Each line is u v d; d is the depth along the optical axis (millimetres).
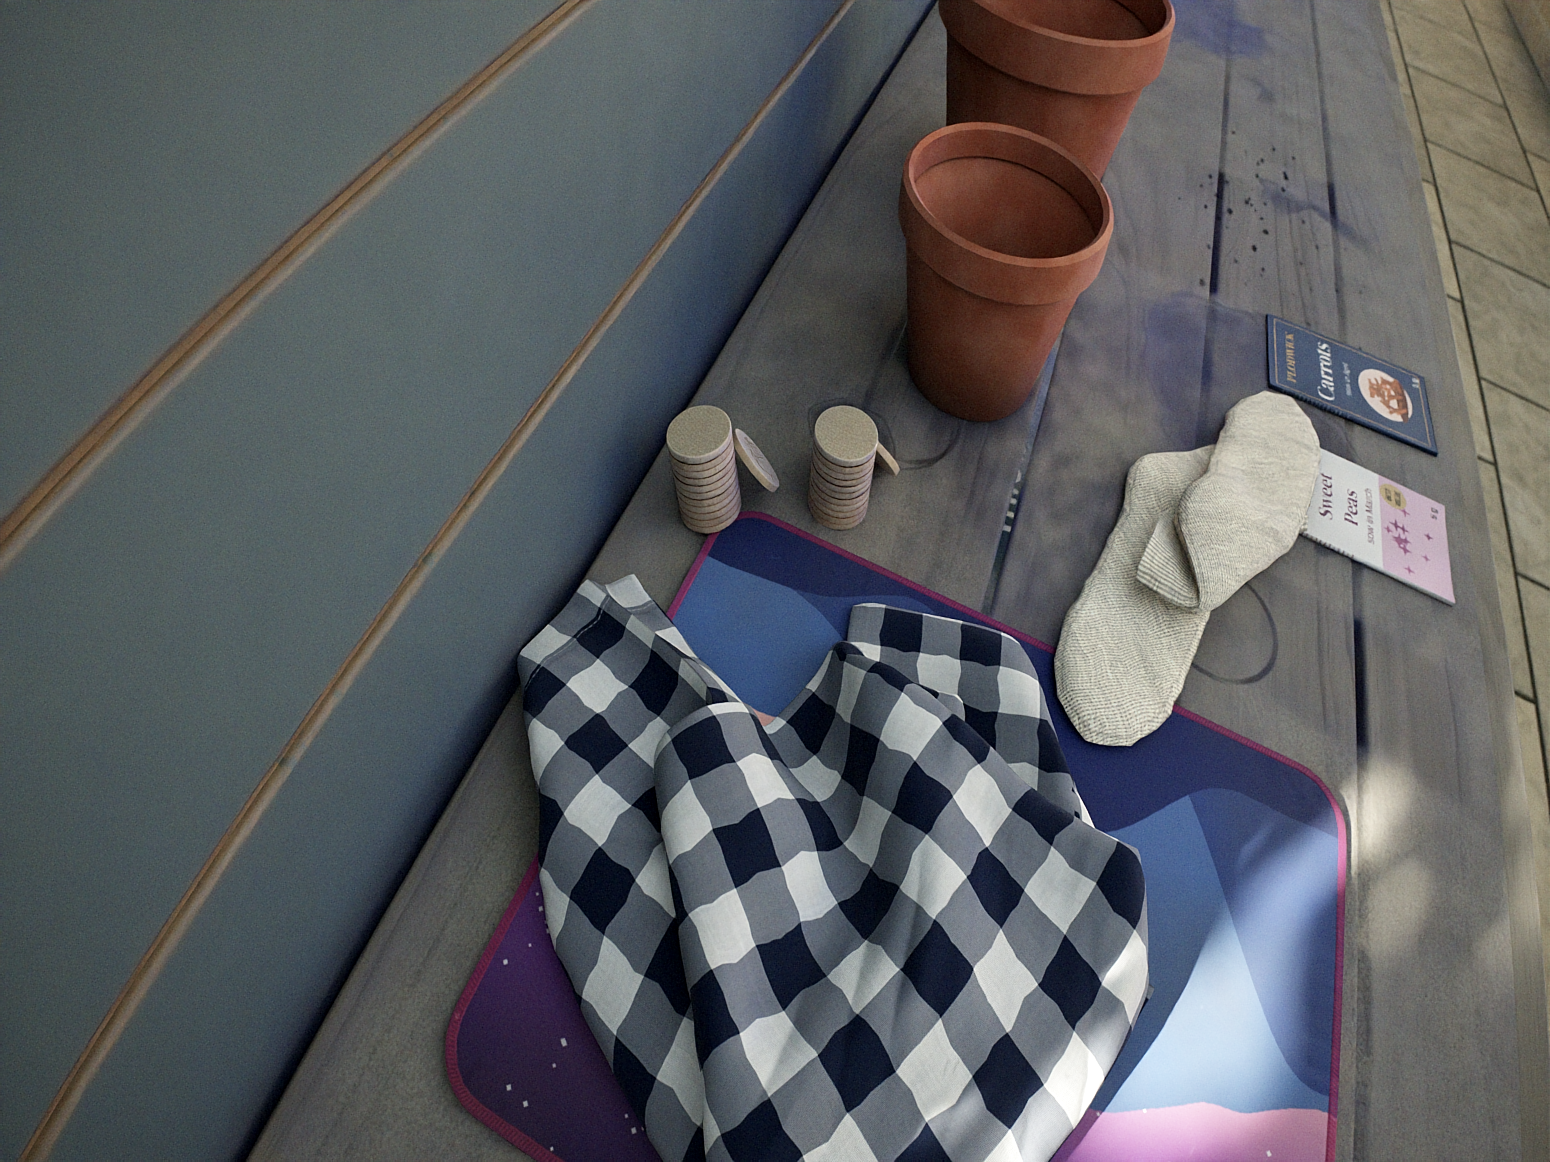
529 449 390
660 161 436
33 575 187
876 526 498
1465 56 3480
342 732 316
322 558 284
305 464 265
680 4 410
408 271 287
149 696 229
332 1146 312
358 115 245
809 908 341
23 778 195
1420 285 691
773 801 356
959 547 495
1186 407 576
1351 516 530
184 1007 267
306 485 268
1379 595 500
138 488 210
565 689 403
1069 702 432
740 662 437
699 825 345
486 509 370
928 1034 305
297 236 242
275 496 257
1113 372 589
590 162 375
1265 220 718
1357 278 685
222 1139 300
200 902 265
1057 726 431
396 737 350
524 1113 322
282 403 250
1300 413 569
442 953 355
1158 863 396
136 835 235
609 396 451
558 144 349
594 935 341
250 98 209
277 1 208
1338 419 584
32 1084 213
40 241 167
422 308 299
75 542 196
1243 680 460
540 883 370
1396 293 680
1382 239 725
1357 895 397
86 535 198
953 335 508
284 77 217
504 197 325
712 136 487
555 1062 333
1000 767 369
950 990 311
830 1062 298
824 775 399
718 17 452
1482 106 3200
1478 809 426
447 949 356
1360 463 562
